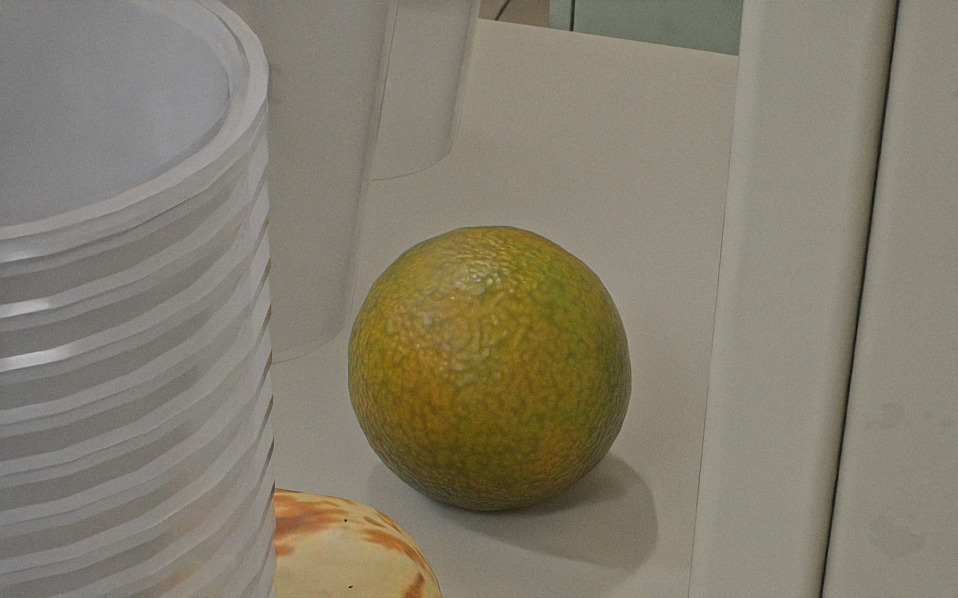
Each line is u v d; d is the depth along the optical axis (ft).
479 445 1.766
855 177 1.040
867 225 1.058
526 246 1.819
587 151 2.384
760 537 1.144
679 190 2.328
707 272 2.198
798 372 1.094
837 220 1.051
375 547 1.558
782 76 1.021
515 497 1.812
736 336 1.091
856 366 1.091
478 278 1.774
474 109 2.446
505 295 1.767
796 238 1.059
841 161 1.036
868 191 1.047
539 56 2.563
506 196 2.294
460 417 1.759
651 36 5.376
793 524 1.137
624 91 2.504
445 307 1.766
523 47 2.579
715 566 1.158
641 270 2.193
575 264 1.828
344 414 1.963
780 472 1.123
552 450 1.783
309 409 1.966
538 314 1.767
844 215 1.049
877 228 1.052
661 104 2.484
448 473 1.786
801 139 1.034
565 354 1.770
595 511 1.874
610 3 5.354
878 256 1.057
